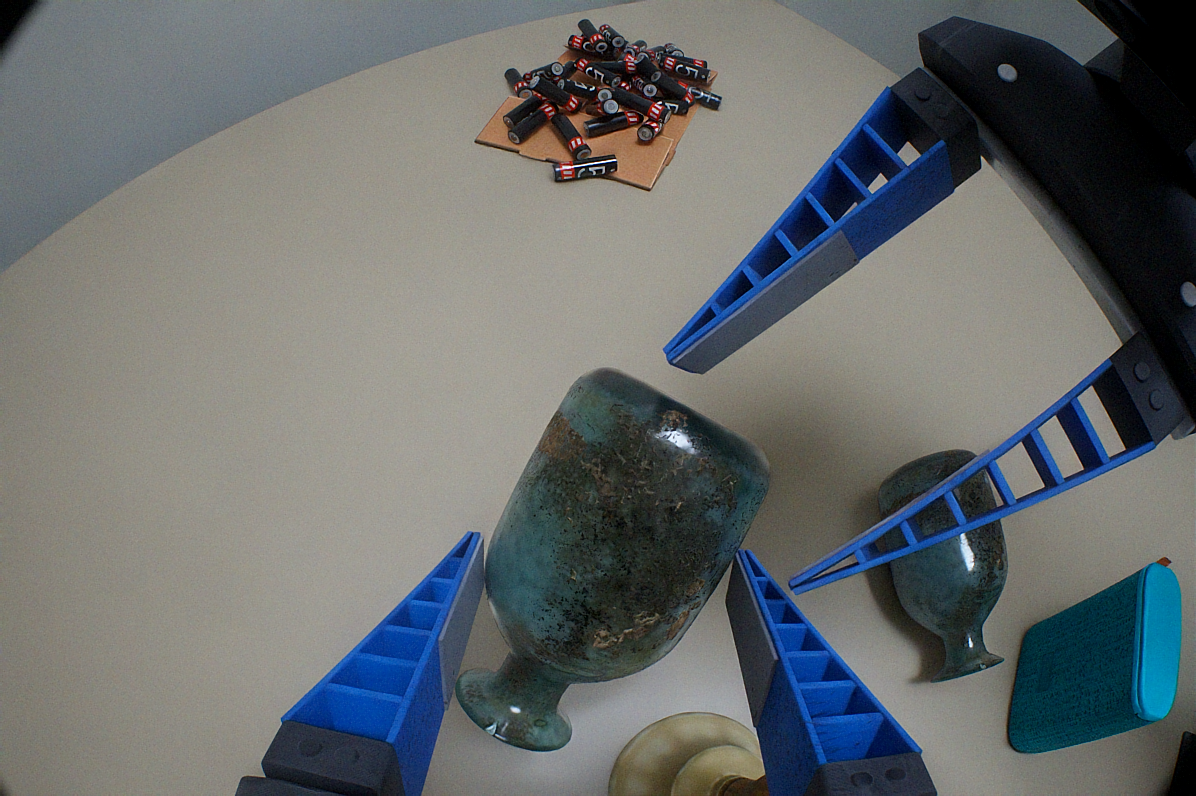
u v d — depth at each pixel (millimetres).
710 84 573
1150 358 94
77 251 417
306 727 102
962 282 464
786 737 123
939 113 126
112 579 289
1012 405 403
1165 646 190
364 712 117
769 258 163
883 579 331
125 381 356
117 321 381
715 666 303
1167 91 70
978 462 121
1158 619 198
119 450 331
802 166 515
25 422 331
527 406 370
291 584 305
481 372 379
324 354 378
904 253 471
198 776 244
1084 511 362
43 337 369
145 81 450
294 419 354
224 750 254
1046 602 325
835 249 151
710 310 166
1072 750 271
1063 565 339
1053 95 103
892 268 459
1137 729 271
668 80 508
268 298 397
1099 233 103
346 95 530
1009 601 325
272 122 507
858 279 448
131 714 252
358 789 92
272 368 370
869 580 330
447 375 376
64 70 362
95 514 307
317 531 321
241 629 289
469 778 266
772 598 171
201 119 538
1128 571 337
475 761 271
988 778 267
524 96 521
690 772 227
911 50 1304
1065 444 390
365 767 96
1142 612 204
